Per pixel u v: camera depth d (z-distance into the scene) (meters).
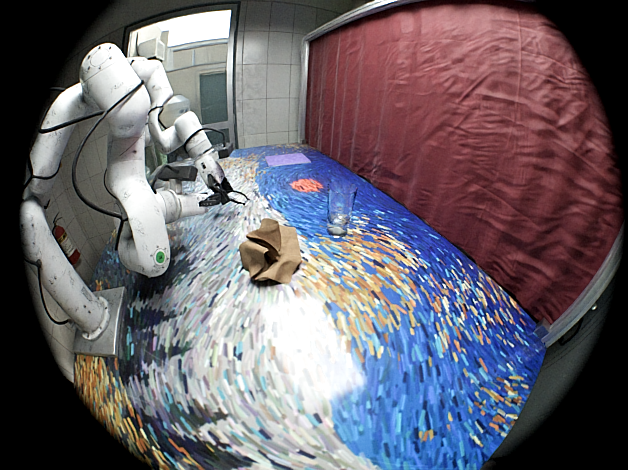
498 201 0.380
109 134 0.173
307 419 0.178
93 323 0.154
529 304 0.283
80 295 0.140
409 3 0.353
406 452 0.116
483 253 0.435
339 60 0.805
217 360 0.238
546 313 0.228
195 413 0.146
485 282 0.396
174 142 0.446
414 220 0.632
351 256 0.478
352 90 0.815
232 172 0.889
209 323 0.293
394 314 0.343
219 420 0.150
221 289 0.362
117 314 0.221
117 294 0.259
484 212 0.427
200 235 0.495
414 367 0.247
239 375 0.225
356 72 0.749
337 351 0.281
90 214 0.926
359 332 0.312
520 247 0.323
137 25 0.430
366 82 0.710
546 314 0.227
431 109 0.490
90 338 0.133
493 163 0.368
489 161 0.376
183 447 0.082
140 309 0.267
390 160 0.729
